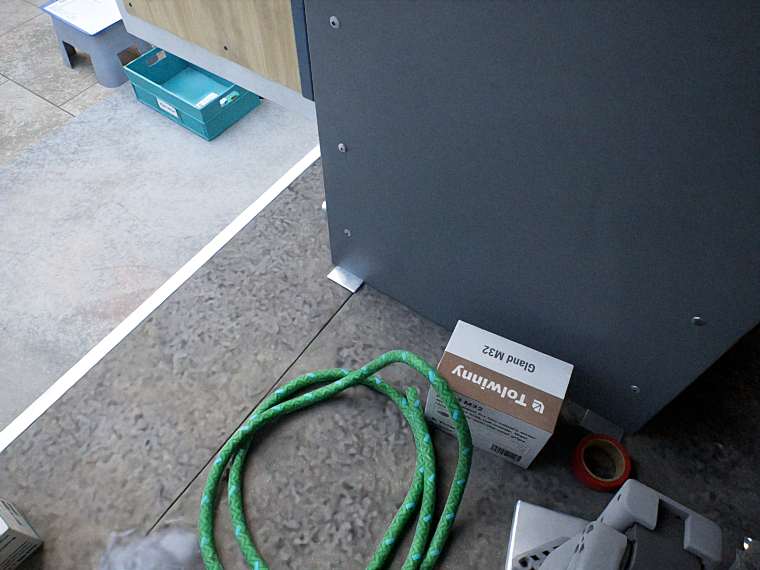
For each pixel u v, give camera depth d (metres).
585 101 0.340
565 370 0.496
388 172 0.497
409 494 0.521
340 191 0.562
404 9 0.369
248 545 0.494
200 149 2.038
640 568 0.260
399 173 0.489
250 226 0.716
